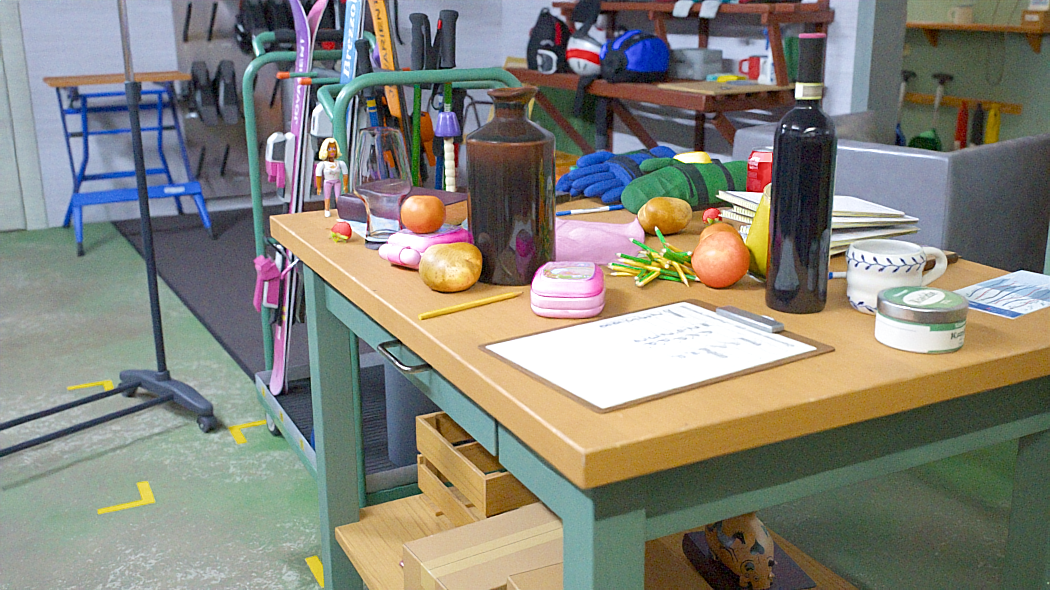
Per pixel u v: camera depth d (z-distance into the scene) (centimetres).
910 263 122.0
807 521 231.9
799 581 166.3
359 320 163.2
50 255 469.7
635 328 120.3
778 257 125.5
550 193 138.7
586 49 427.7
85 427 267.1
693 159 188.5
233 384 314.7
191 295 404.9
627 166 192.0
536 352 112.8
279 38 261.6
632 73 397.6
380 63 257.0
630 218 179.1
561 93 536.2
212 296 403.3
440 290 135.9
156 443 274.9
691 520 106.6
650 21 475.9
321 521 195.8
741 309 124.1
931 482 249.6
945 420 120.8
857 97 369.3
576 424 95.2
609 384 103.5
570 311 124.4
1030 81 494.3
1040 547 133.7
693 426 94.9
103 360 336.6
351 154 220.7
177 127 507.2
